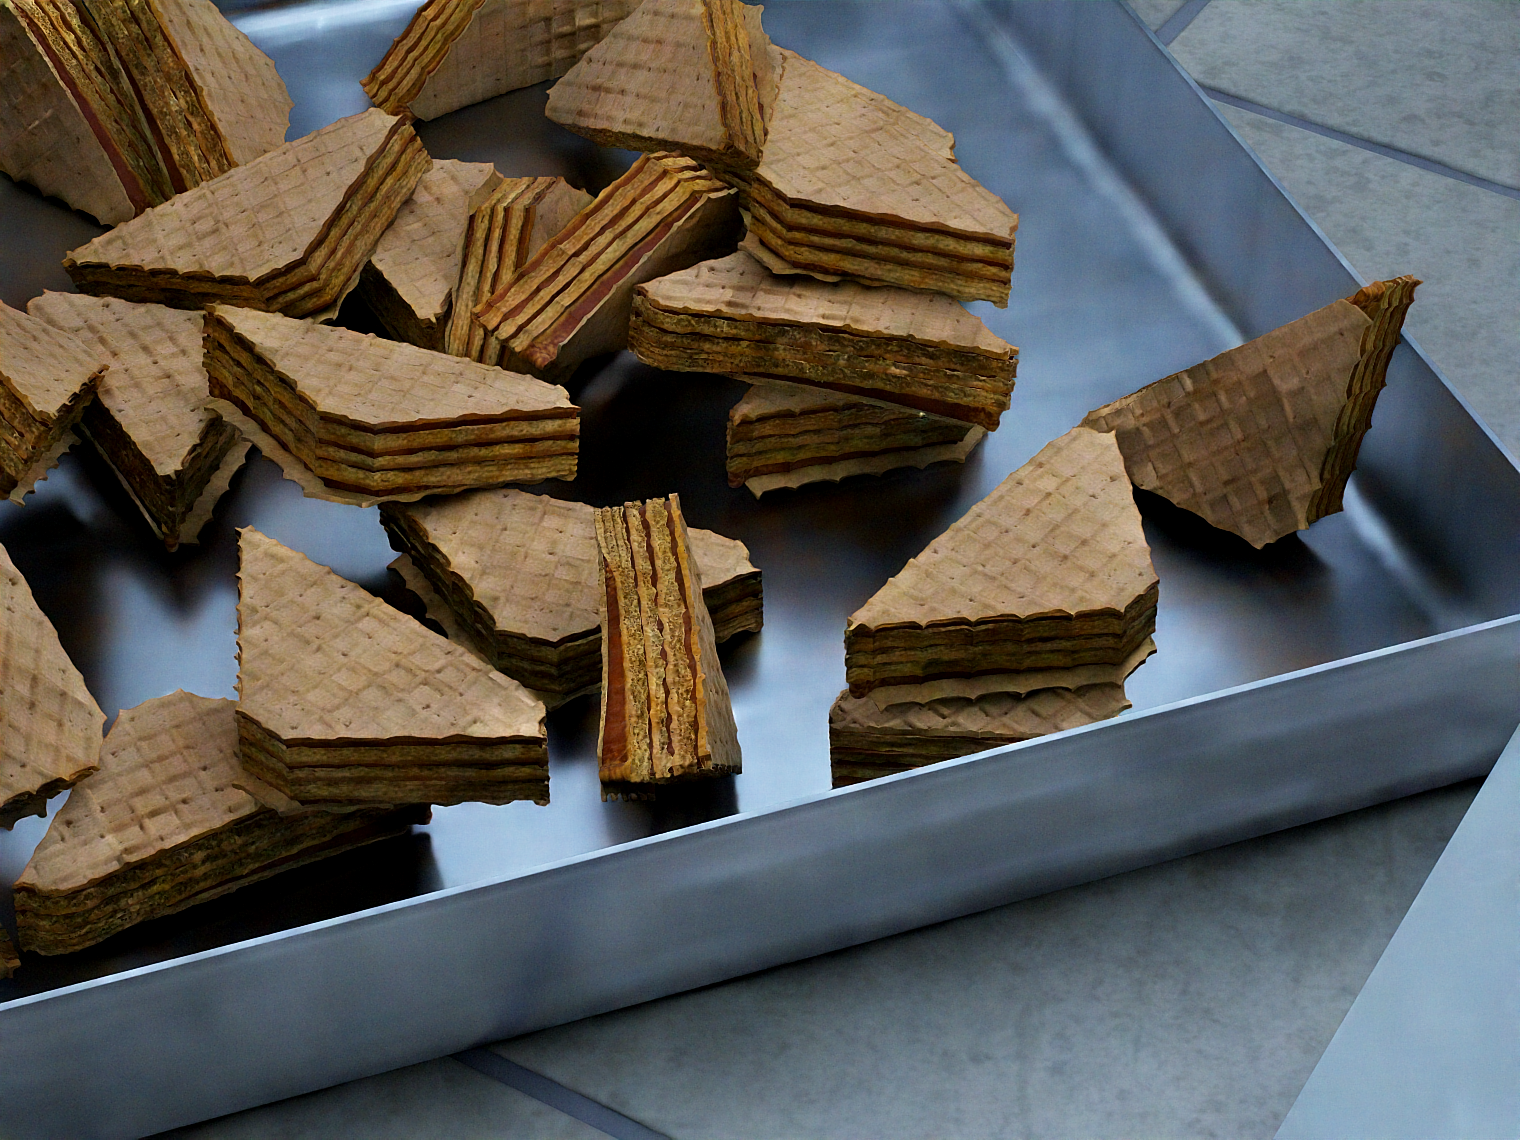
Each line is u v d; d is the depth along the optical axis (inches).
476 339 32.43
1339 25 38.26
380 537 31.62
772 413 31.59
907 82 37.20
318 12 37.95
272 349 30.58
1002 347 30.92
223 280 32.50
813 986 27.76
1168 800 28.05
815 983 27.78
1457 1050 3.66
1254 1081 27.08
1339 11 38.47
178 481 30.91
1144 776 27.76
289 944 25.54
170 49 34.50
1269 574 31.39
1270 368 30.86
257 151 34.61
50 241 34.91
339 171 32.99
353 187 32.84
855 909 27.52
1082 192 35.74
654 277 31.96
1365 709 28.21
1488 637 28.20
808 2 38.35
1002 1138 26.63
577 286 31.64
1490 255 35.15
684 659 27.77
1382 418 31.67
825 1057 27.21
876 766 29.06
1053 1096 26.95
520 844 28.78
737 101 33.94
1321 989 27.80
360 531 31.68
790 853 26.85
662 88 34.35
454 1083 26.97
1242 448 31.15
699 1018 27.50
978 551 28.93
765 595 31.10
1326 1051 3.76
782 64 32.94
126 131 34.91
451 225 33.63
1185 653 30.60
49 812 28.99
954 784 27.02
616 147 35.88
